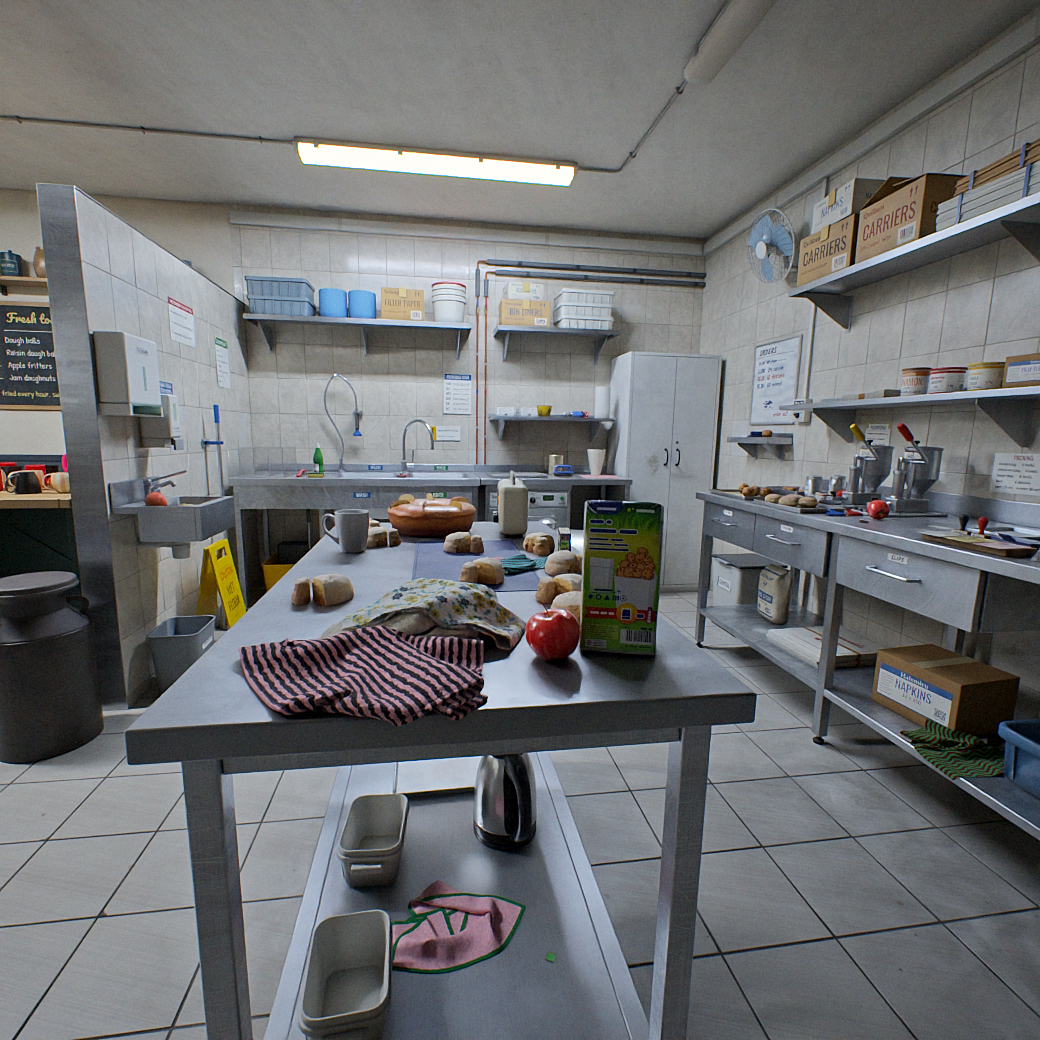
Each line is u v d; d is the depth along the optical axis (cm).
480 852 126.2
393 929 104.9
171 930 131.3
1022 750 150.5
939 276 232.5
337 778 152.4
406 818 124.7
